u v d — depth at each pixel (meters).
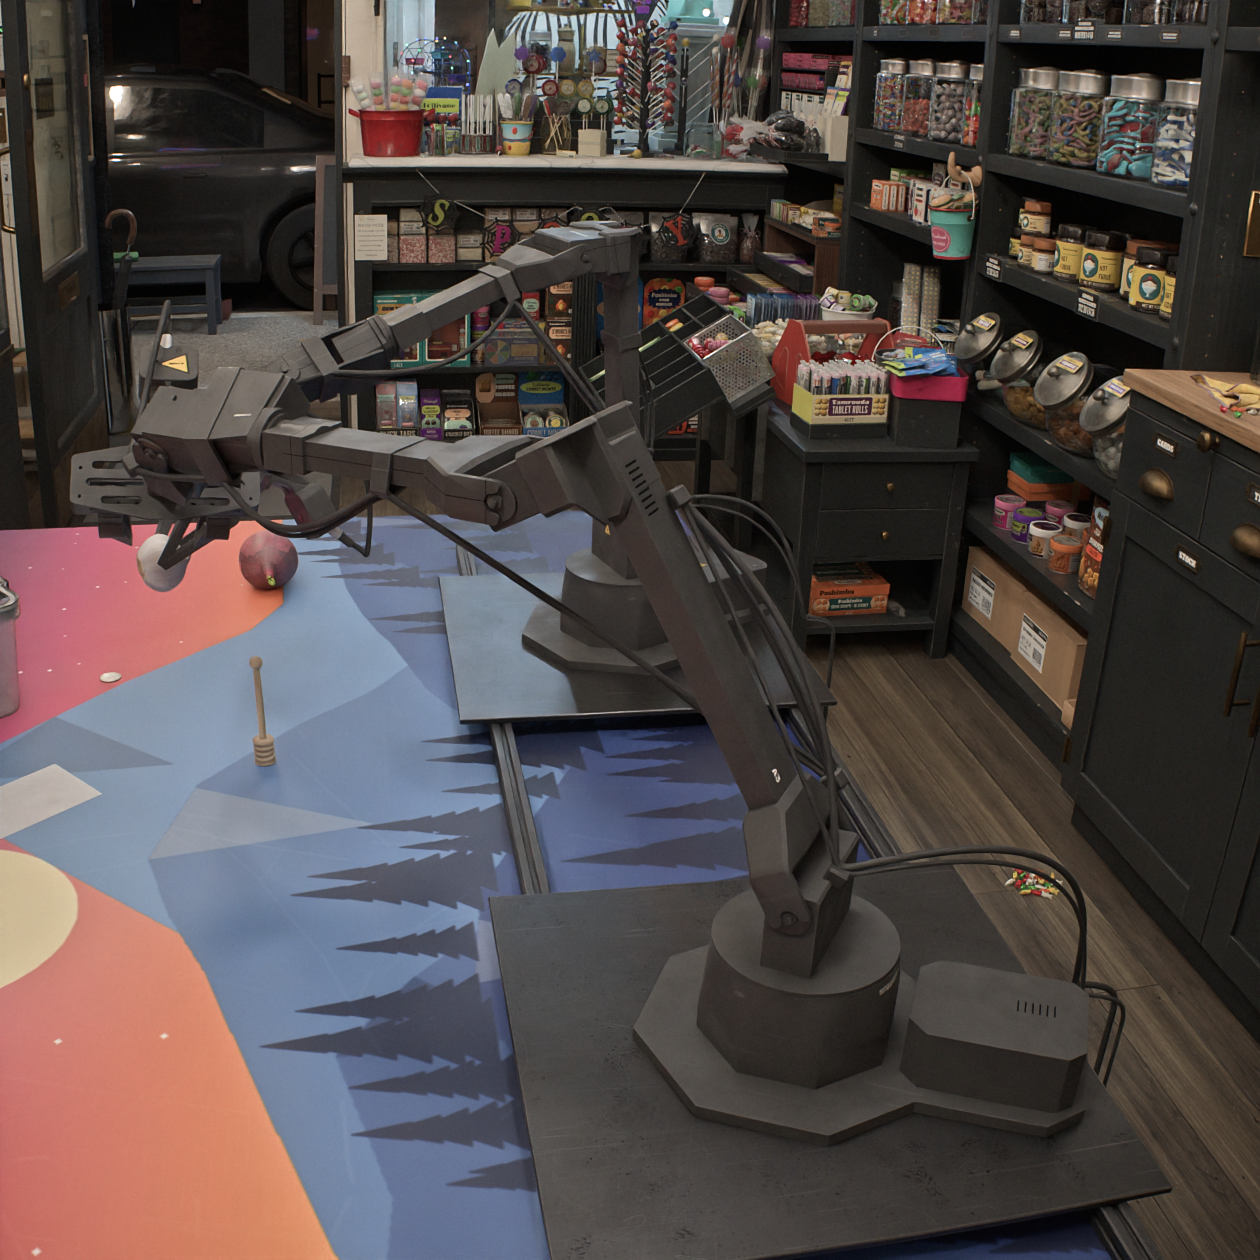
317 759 1.287
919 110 3.523
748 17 4.590
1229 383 2.246
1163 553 2.231
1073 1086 0.816
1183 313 2.302
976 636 3.287
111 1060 0.883
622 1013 0.922
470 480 0.803
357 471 0.875
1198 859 2.142
